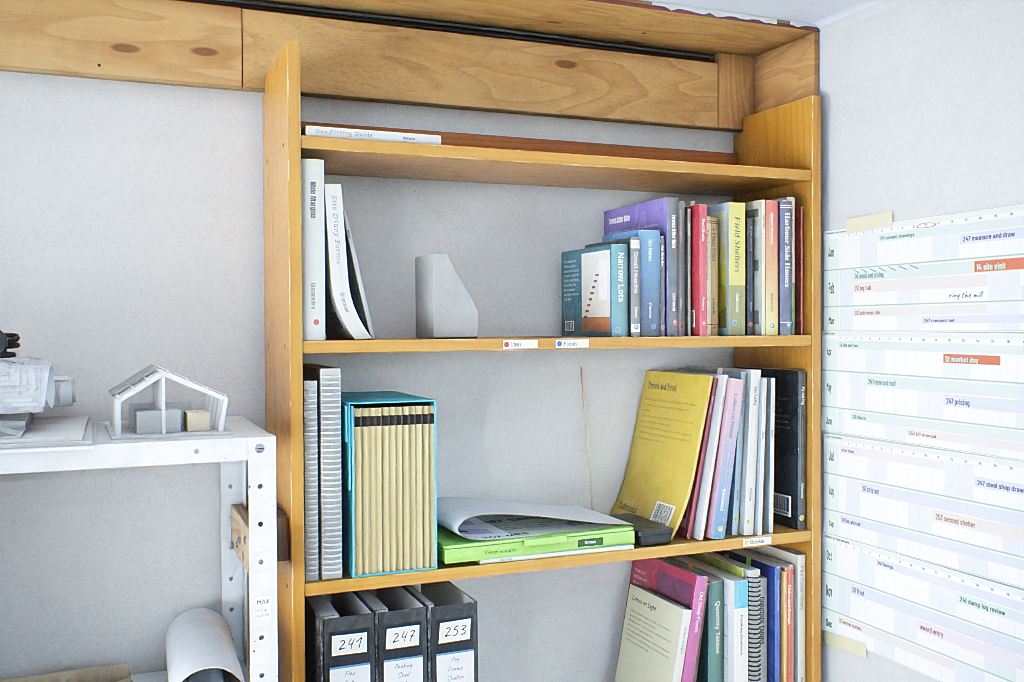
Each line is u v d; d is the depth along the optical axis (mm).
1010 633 1464
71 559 1571
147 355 1611
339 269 1487
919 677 1635
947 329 1569
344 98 1702
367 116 1747
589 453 1924
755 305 1795
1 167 1526
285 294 1470
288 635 1478
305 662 1551
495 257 1843
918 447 1628
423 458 1538
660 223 1725
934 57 1592
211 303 1649
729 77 1985
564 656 1909
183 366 1633
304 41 1657
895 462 1675
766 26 1807
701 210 1713
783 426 1853
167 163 1619
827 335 1826
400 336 1775
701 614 1738
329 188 1480
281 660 1539
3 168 1528
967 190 1534
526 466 1873
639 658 1825
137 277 1604
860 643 1753
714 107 1971
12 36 1490
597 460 1931
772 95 1955
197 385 1351
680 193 1974
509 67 1800
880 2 1692
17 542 1541
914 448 1636
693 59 1962
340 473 1488
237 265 1664
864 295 1739
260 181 1677
